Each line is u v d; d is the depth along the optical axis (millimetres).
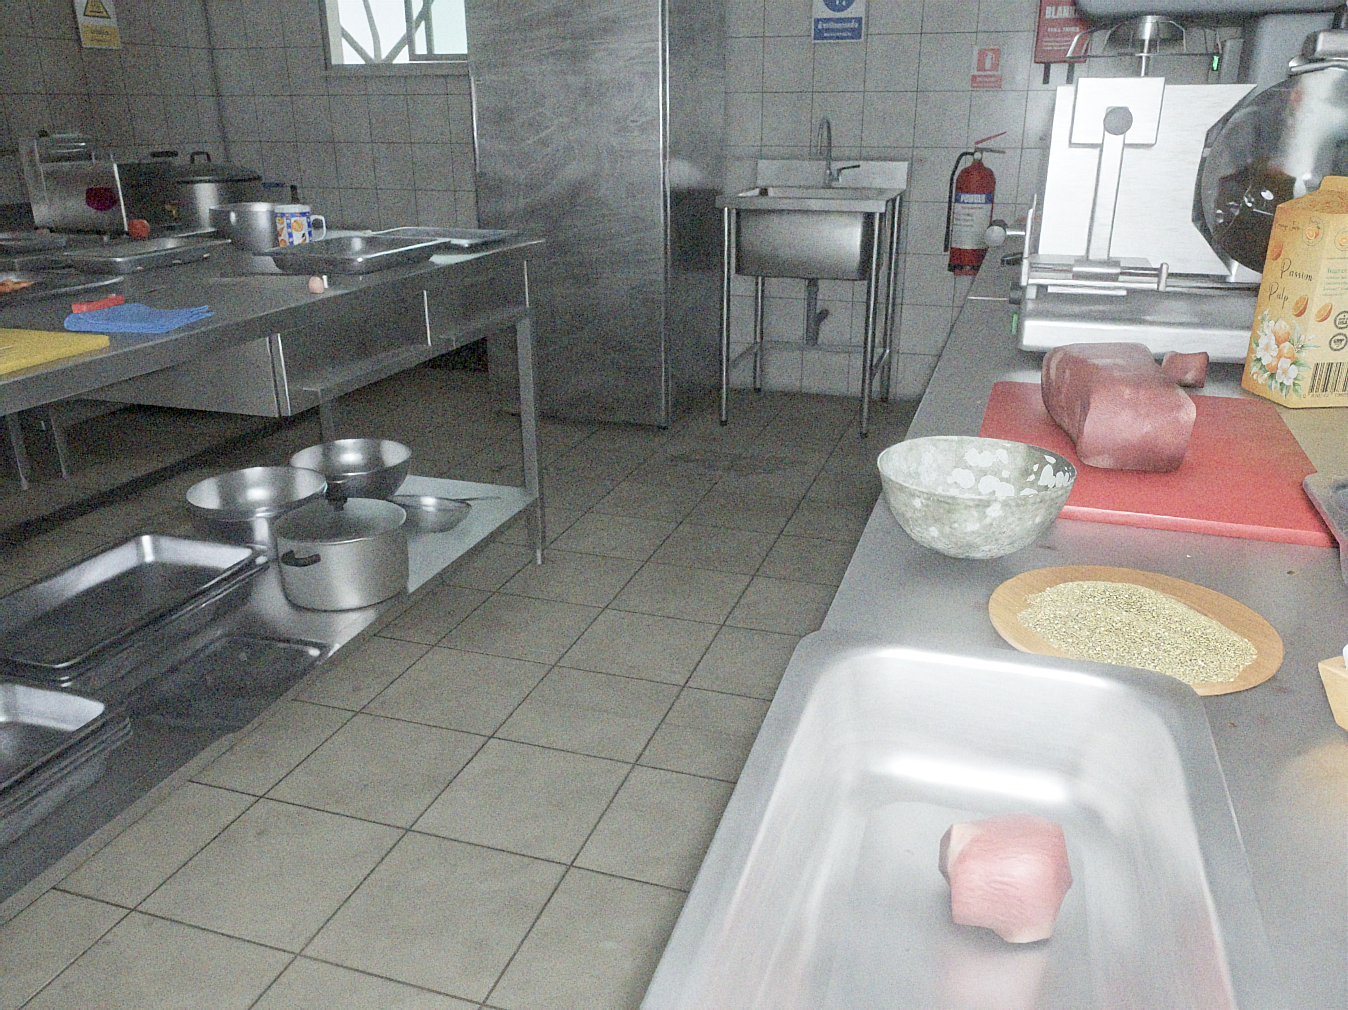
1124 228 1413
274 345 1761
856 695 496
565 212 3771
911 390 4411
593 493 3386
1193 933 347
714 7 3949
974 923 408
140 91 4524
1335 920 421
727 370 4010
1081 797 477
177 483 3486
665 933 1585
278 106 4870
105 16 4299
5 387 1258
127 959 1540
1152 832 419
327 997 1473
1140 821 439
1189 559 755
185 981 1501
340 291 1859
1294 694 582
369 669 2331
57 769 1495
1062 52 3792
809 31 4064
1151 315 1293
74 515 3217
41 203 3853
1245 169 1346
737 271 3914
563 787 1926
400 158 4769
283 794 1908
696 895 342
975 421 1085
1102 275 1205
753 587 2722
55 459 3501
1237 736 543
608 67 3551
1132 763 457
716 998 317
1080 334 1286
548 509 3253
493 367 4072
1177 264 1408
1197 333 1246
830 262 3785
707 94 3982
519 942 1569
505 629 2507
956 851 419
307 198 4985
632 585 2735
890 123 4086
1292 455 938
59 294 1795
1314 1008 380
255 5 4735
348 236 2305
